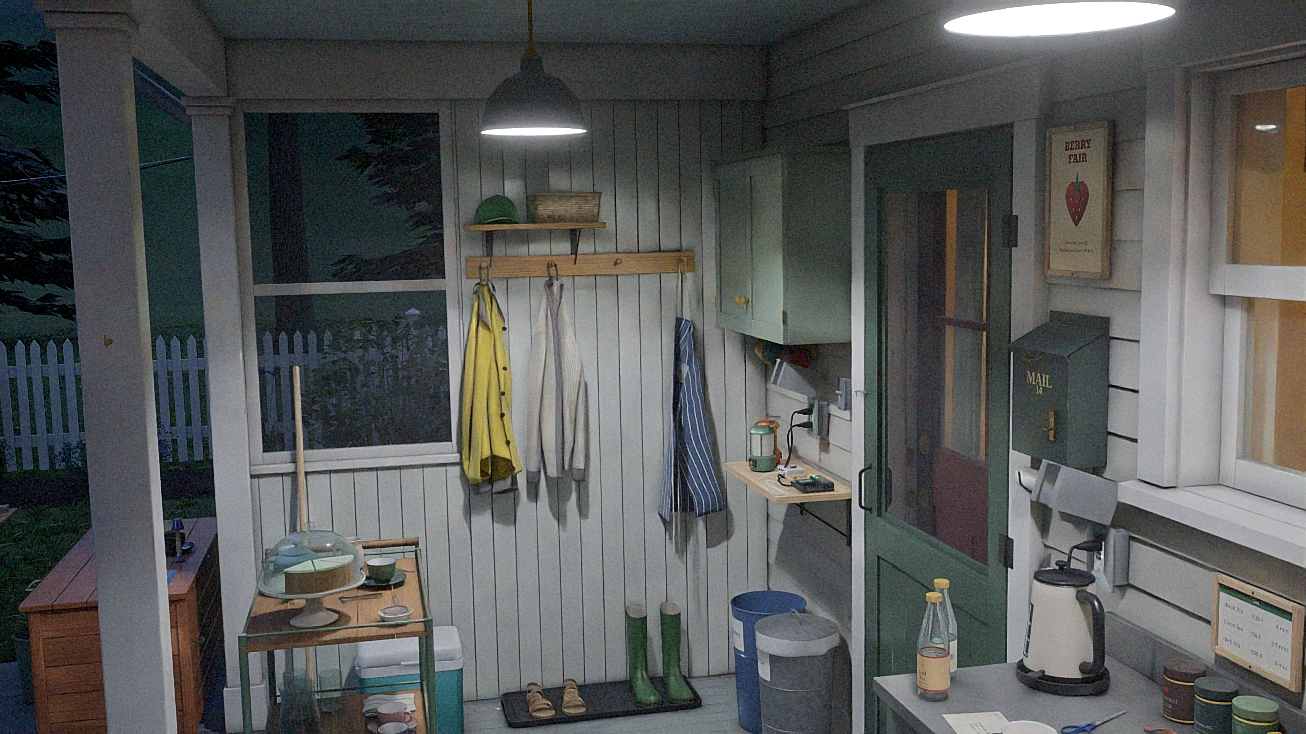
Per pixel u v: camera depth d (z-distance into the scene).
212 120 4.325
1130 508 2.588
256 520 4.563
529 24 3.472
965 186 3.196
